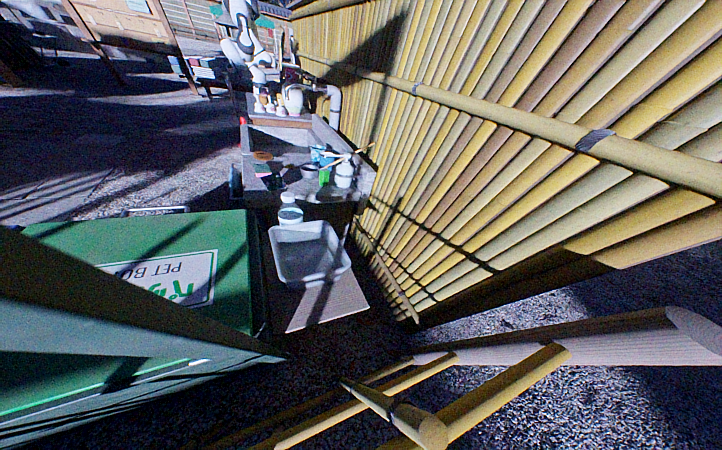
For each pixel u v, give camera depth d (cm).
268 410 81.9
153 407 77.3
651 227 30.0
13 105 253.1
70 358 28.9
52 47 565.5
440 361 57.3
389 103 80.6
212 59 570.6
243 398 83.4
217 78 578.1
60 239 42.8
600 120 32.0
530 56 38.0
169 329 10.5
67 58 500.3
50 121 236.8
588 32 31.3
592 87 31.9
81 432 69.9
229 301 38.8
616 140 29.5
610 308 156.9
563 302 153.7
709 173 23.6
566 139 34.2
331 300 49.1
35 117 238.7
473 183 54.3
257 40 149.9
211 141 267.9
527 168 42.5
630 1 27.5
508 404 97.4
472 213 56.7
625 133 30.1
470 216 57.7
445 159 61.5
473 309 63.5
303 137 154.3
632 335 26.7
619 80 29.8
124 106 313.9
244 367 67.9
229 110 391.0
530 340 39.6
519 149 43.7
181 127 288.4
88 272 7.0
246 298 39.8
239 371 75.0
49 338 6.9
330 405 86.2
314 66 158.1
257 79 169.5
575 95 34.5
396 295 111.3
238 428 76.4
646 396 110.6
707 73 23.9
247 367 71.4
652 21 26.3
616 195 32.0
